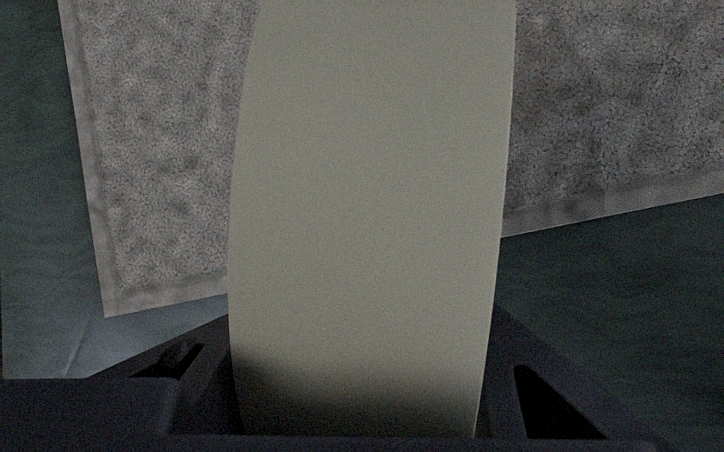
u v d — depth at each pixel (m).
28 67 0.359
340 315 0.091
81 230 0.342
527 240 0.269
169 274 0.320
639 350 0.254
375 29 0.091
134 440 0.079
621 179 0.255
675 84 0.251
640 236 0.255
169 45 0.326
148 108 0.328
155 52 0.328
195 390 0.095
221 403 0.104
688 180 0.248
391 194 0.085
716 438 0.244
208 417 0.097
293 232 0.090
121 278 0.329
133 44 0.333
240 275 0.094
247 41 0.312
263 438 0.075
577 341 0.261
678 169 0.249
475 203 0.082
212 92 0.317
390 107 0.086
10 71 0.363
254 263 0.092
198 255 0.315
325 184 0.088
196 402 0.092
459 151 0.083
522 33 0.270
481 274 0.083
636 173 0.254
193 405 0.091
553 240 0.266
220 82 0.315
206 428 0.096
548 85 0.266
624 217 0.258
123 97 0.333
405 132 0.085
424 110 0.085
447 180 0.083
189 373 0.101
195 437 0.078
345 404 0.098
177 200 0.320
